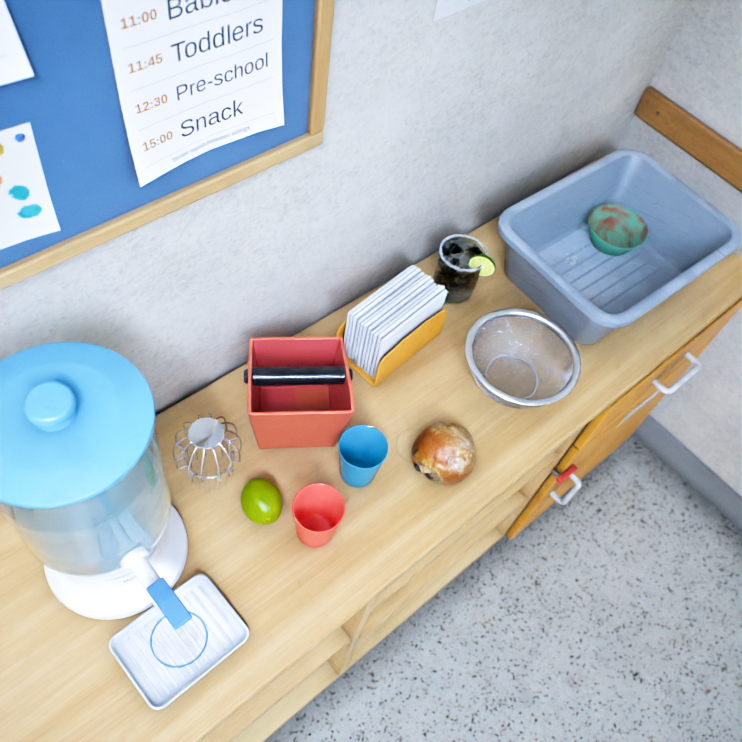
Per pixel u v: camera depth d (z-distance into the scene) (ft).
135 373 2.551
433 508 3.787
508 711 5.671
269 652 3.314
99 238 2.698
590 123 5.041
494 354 4.363
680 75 5.044
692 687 5.940
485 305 4.557
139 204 2.748
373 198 3.878
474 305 4.546
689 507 6.818
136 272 3.062
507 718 5.643
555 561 6.374
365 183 3.727
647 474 6.953
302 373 3.623
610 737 5.660
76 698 3.121
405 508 3.768
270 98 2.788
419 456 3.803
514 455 4.013
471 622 6.002
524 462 3.997
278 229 3.511
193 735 3.100
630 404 4.909
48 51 2.100
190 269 3.284
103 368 2.529
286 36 2.646
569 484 6.164
